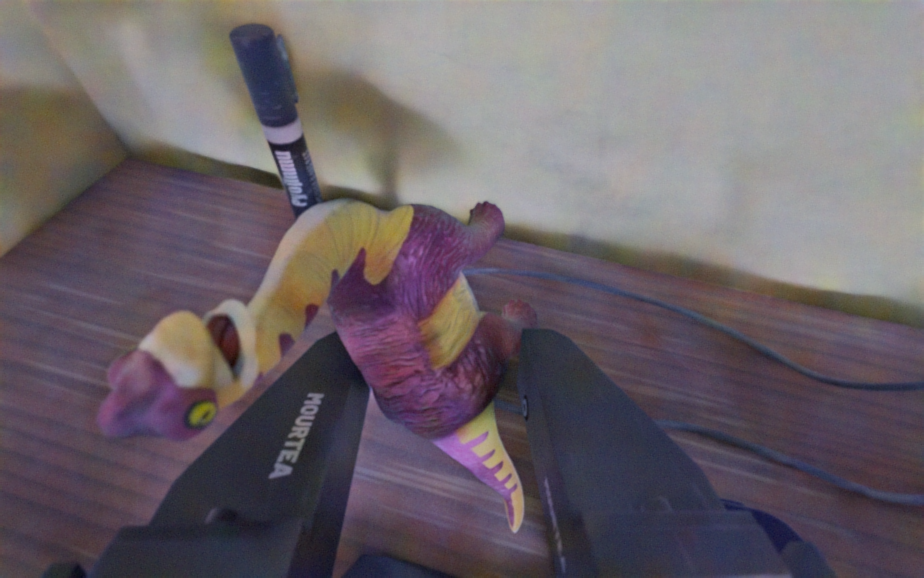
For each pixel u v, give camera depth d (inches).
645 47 8.27
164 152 14.31
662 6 7.72
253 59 7.44
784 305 10.62
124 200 12.18
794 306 10.61
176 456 8.03
